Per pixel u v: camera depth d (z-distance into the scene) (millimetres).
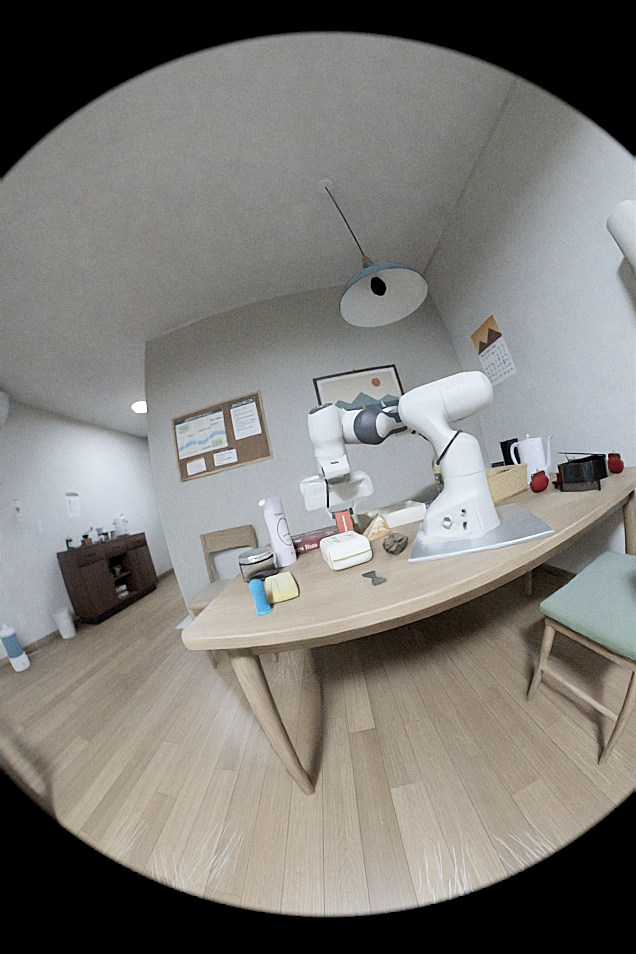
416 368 1738
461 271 1286
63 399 1797
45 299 714
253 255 1273
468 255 1141
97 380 1862
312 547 836
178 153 390
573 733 240
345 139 523
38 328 861
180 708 772
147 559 2849
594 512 368
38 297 656
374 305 914
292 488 1683
